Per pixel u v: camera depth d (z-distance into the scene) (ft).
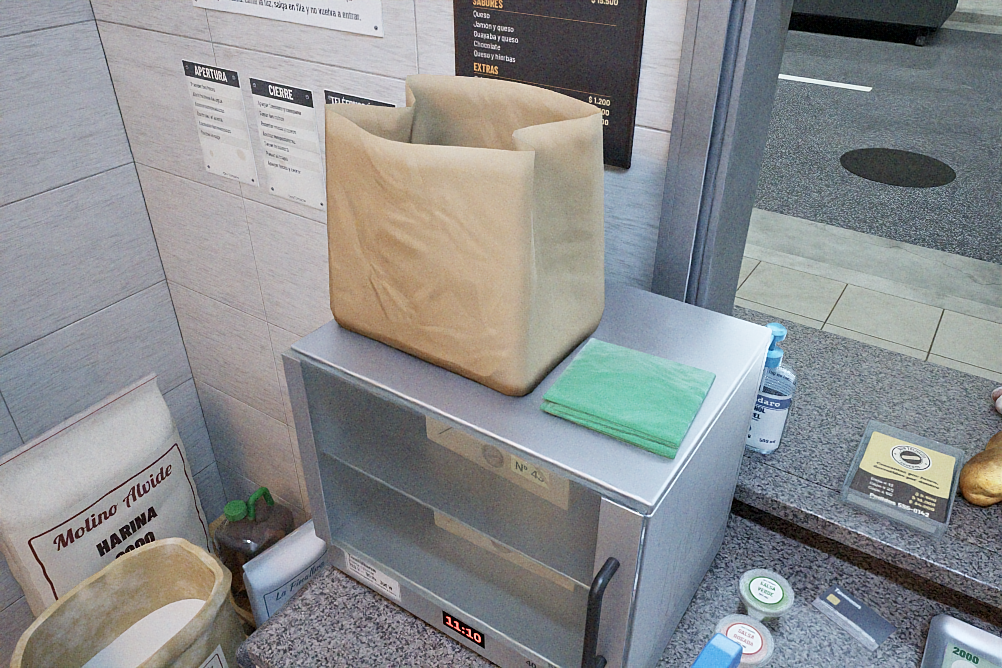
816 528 3.287
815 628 3.096
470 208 2.153
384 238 2.343
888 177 14.995
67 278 5.178
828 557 3.399
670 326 2.788
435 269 2.299
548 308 2.556
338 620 3.123
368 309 2.595
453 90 2.701
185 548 5.027
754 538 3.489
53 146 4.834
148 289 5.732
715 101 2.768
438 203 2.170
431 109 2.766
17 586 5.581
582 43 3.037
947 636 3.053
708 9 2.626
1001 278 11.630
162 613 5.324
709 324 2.799
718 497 2.923
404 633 3.073
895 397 3.934
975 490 3.230
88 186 5.103
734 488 3.199
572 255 2.566
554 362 2.561
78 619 4.826
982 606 3.186
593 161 2.395
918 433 3.699
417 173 2.140
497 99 2.666
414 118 2.788
